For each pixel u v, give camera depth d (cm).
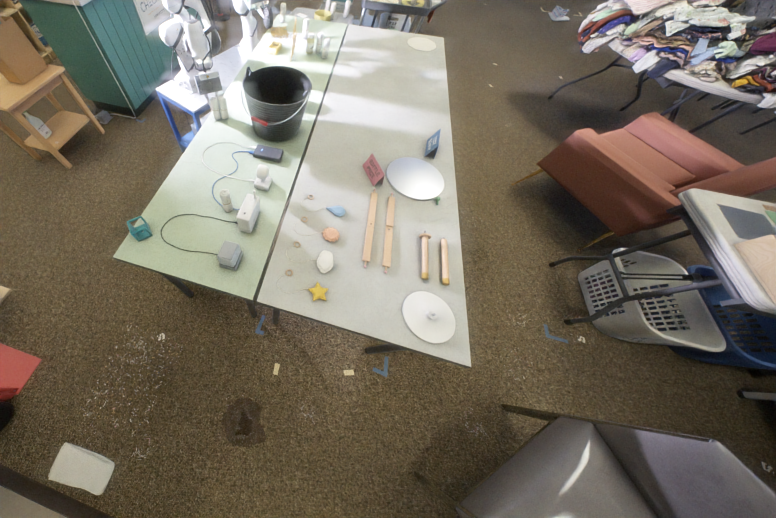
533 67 302.9
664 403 133.8
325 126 130.7
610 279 161.1
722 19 153.0
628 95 275.6
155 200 105.7
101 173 211.2
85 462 117.3
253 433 125.7
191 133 215.0
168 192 107.9
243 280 88.5
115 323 151.3
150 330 149.6
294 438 125.0
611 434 88.4
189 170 114.4
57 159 218.8
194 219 101.1
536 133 242.3
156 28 238.2
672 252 179.2
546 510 80.1
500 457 122.1
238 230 98.8
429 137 127.2
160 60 253.9
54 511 104.3
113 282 164.1
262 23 354.9
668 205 134.3
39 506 104.3
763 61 146.1
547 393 135.6
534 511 80.5
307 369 140.1
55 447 122.3
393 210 102.8
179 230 98.5
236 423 127.6
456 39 336.7
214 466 119.4
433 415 130.2
